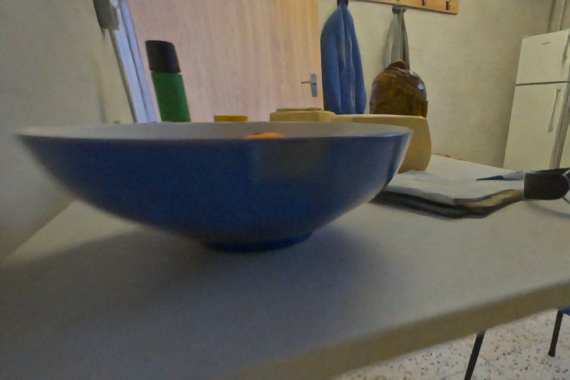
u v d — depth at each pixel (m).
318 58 2.555
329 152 0.204
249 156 0.184
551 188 0.441
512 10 3.275
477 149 3.727
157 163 0.178
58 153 0.184
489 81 3.467
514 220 0.399
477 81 3.408
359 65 2.765
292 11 2.366
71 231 0.343
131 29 2.063
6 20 0.449
